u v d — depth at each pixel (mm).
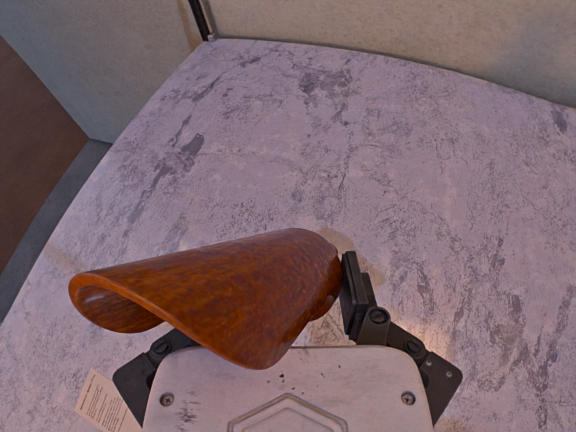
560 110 504
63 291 464
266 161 528
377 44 658
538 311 349
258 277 87
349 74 611
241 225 476
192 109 624
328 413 89
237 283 78
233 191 508
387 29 613
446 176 467
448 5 503
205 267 76
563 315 338
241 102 610
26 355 416
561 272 365
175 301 58
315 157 518
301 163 515
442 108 536
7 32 1097
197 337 56
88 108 1488
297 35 721
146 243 485
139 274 61
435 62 633
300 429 85
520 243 397
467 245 410
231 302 70
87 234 512
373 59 628
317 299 117
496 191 442
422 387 96
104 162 593
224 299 69
